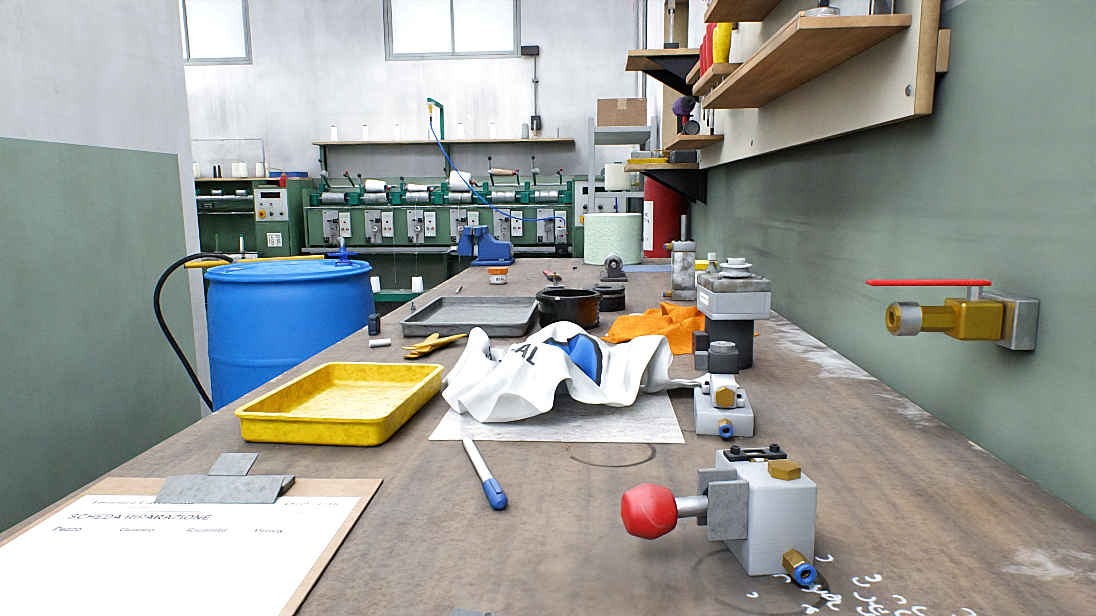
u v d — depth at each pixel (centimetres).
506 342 109.5
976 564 43.0
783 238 130.8
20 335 203.6
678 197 257.0
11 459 200.6
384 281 651.5
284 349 206.3
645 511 40.6
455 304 142.9
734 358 69.6
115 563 43.4
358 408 74.6
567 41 606.2
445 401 78.2
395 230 589.4
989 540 45.9
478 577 42.0
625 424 69.4
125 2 248.6
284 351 206.4
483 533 47.5
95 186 234.0
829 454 61.3
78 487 226.5
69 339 222.6
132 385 252.8
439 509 51.2
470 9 610.2
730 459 44.8
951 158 68.8
